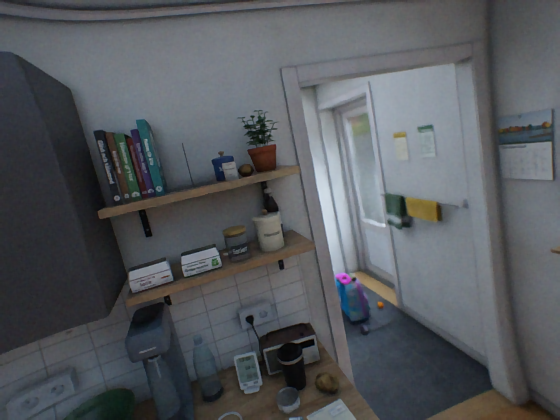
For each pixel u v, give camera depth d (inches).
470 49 64.10
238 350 56.01
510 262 73.04
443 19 61.98
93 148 46.26
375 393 86.14
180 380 47.71
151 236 49.95
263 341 52.51
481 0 64.02
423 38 61.08
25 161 32.47
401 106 94.78
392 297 131.77
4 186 32.23
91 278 35.40
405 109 93.49
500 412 77.02
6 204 32.43
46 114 33.77
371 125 110.61
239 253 45.48
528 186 65.07
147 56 47.13
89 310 35.68
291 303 58.17
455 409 78.11
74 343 47.96
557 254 63.86
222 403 48.07
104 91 45.92
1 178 32.10
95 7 43.77
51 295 34.41
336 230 157.66
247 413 45.30
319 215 57.85
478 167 69.53
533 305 71.09
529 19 59.52
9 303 33.49
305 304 59.06
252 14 51.03
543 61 58.55
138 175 42.05
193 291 52.53
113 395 48.92
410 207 96.35
